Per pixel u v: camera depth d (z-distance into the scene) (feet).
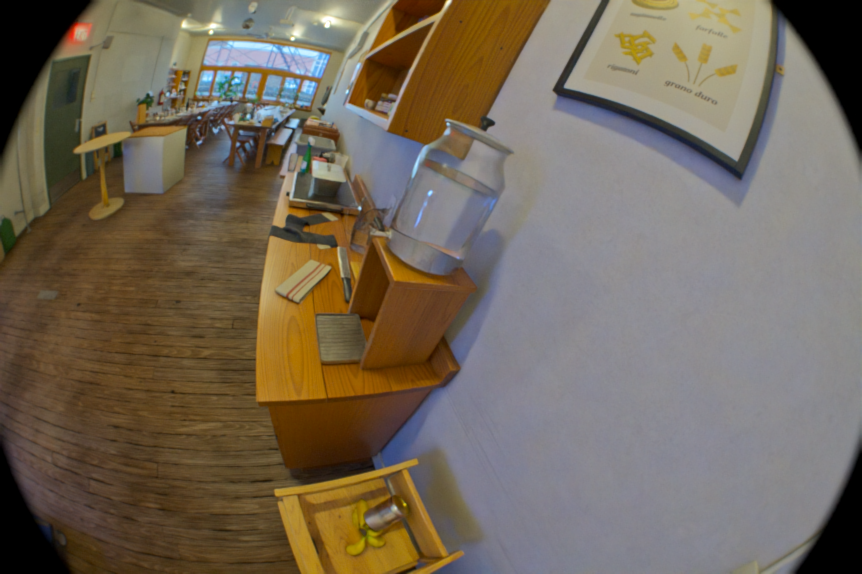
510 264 1.814
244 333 4.679
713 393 0.656
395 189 3.596
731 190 0.563
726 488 0.430
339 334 2.164
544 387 1.518
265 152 13.569
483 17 1.237
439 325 2.032
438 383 2.292
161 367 3.083
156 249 4.665
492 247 1.969
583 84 1.134
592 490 1.097
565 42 1.169
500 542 1.592
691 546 0.431
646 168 0.951
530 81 1.533
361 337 2.247
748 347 0.528
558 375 1.441
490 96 1.841
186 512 1.761
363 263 2.071
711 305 0.714
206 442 2.792
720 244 0.661
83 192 3.396
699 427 0.680
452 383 2.326
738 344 0.577
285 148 15.492
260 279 5.973
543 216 1.567
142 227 4.771
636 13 0.579
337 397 1.790
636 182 1.015
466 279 1.870
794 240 0.288
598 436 1.155
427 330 2.017
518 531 1.473
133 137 4.016
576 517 1.125
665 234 0.912
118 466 1.368
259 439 3.368
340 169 4.291
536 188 1.603
